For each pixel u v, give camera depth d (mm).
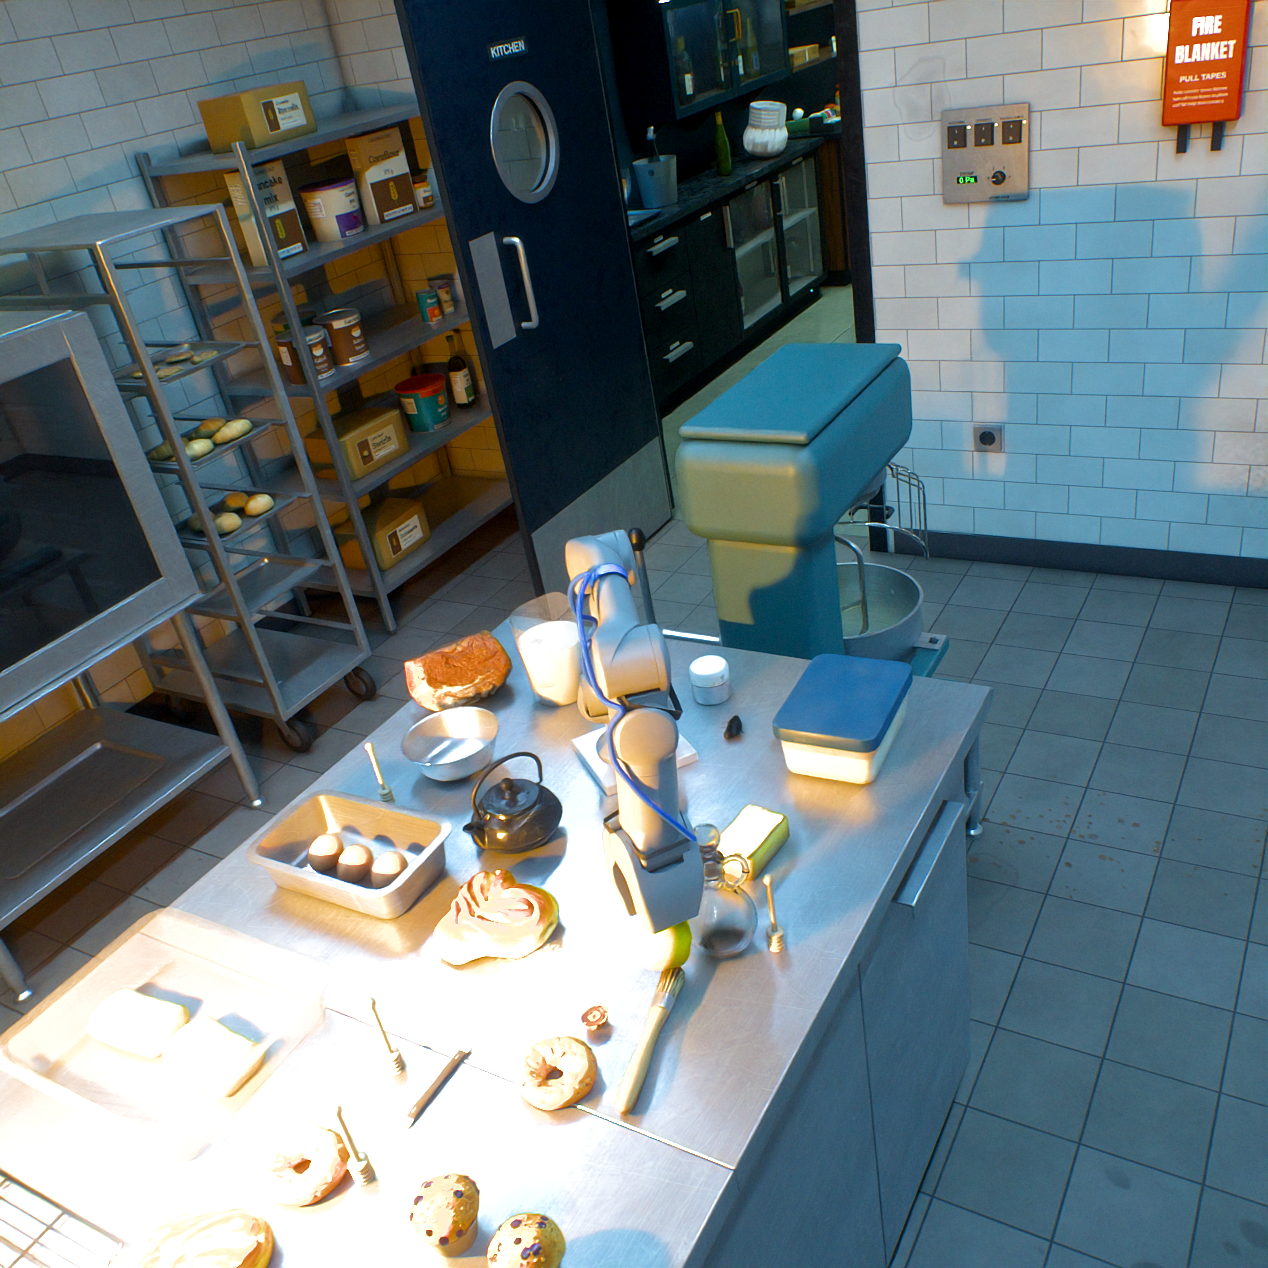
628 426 4241
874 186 3447
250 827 3273
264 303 4014
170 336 3717
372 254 4412
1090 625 3476
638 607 4028
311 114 3654
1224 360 3223
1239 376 3225
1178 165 3032
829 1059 1415
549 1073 1251
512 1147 1178
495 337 3523
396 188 3983
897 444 2166
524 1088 1210
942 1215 1979
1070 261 3286
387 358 3922
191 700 3967
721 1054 1236
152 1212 1180
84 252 3432
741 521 1955
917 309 3578
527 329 3653
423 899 1527
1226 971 2318
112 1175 1227
